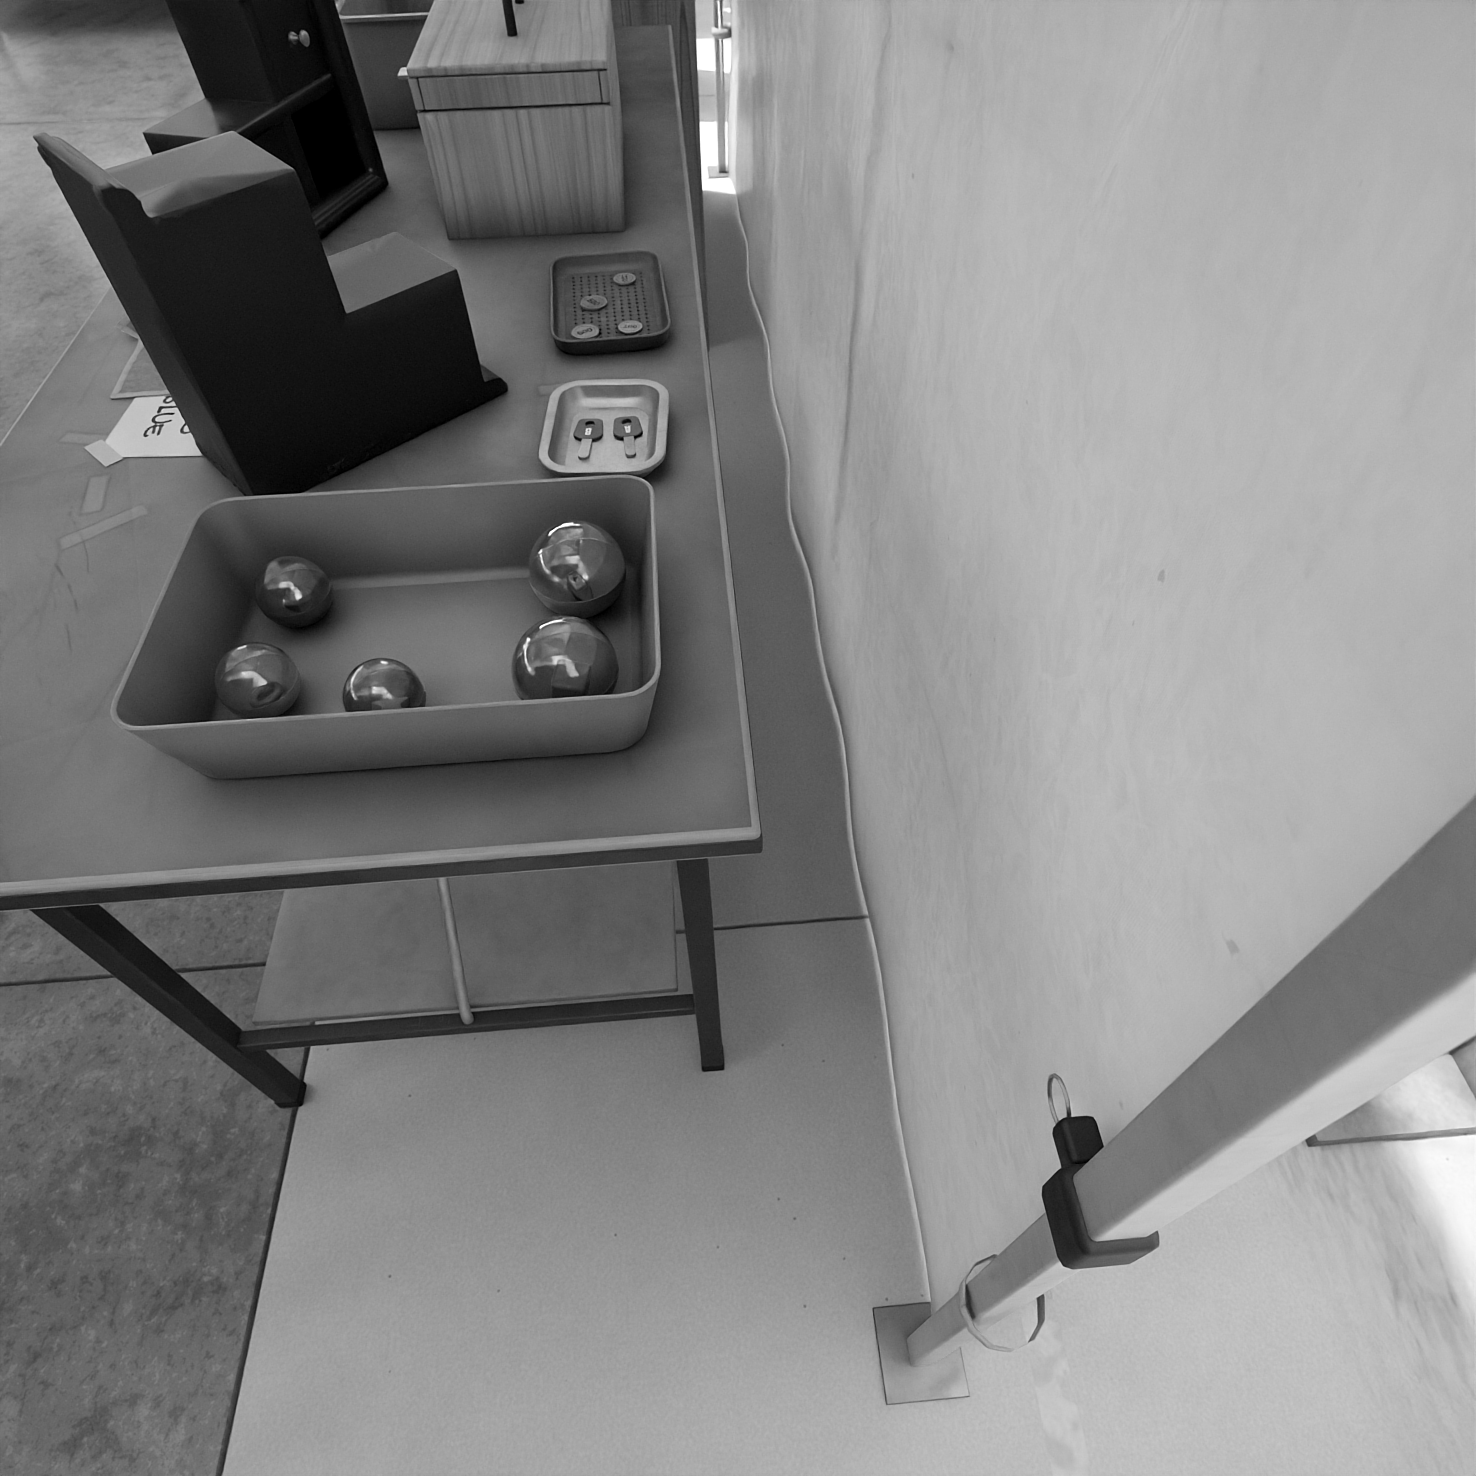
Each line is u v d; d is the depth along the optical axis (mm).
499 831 539
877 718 1120
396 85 1162
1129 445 487
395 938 1044
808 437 1580
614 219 1003
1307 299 338
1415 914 221
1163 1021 423
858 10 1051
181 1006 892
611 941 1039
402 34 1123
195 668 579
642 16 1677
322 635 633
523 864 539
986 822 734
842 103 1164
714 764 567
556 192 978
